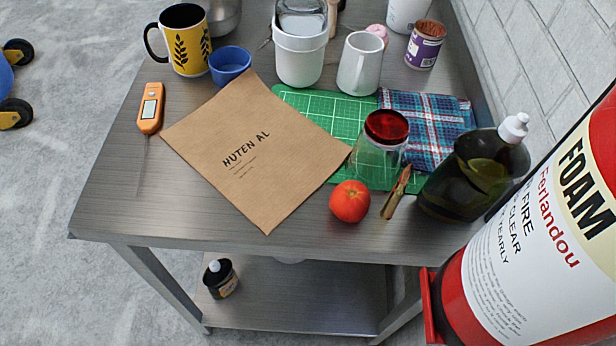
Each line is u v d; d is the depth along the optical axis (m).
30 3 2.441
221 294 1.110
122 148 0.611
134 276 1.379
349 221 0.523
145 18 2.340
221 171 0.590
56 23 2.293
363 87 0.681
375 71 0.664
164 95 0.687
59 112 1.835
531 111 0.527
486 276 0.312
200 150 0.613
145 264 0.674
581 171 0.205
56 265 1.377
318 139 0.636
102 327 1.262
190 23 0.695
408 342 1.028
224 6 0.826
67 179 1.606
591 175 0.196
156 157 0.604
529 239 0.254
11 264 1.362
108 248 1.435
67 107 1.858
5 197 1.532
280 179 0.585
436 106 0.697
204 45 0.671
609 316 0.215
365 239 0.540
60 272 1.363
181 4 0.662
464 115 0.690
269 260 1.241
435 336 0.414
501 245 0.291
